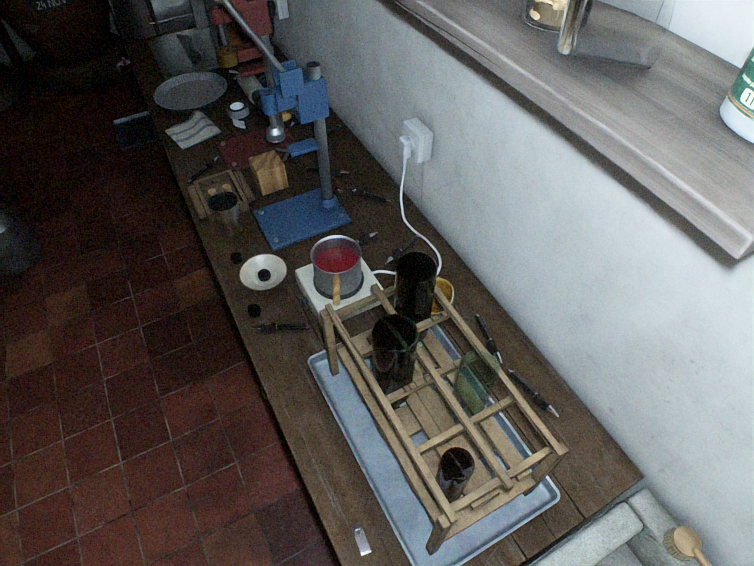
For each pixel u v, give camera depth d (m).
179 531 1.652
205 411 1.935
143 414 1.925
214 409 1.941
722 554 0.820
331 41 1.540
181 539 1.636
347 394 1.054
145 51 2.068
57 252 2.482
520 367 1.095
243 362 2.076
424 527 0.884
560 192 0.871
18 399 1.959
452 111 1.083
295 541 1.636
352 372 0.968
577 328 0.973
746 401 0.673
